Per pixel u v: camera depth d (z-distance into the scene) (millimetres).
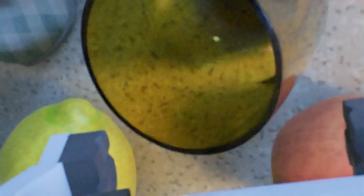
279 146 263
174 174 361
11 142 327
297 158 253
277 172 260
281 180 258
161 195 372
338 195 111
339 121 252
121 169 326
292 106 308
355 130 148
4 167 325
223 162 342
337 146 245
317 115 259
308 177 249
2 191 148
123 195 122
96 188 161
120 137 335
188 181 358
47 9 332
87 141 164
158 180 368
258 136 325
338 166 243
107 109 361
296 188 116
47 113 329
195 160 349
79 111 321
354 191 112
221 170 345
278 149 263
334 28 282
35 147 314
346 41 282
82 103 324
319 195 112
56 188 156
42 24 335
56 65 363
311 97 302
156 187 371
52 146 165
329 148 246
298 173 251
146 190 376
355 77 288
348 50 284
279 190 117
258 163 332
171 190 367
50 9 333
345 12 276
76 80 361
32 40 339
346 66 287
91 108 327
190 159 351
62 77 365
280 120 315
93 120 325
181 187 363
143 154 364
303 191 115
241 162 336
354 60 284
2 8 336
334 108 258
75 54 353
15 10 333
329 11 279
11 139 328
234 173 342
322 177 246
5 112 398
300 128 259
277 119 315
